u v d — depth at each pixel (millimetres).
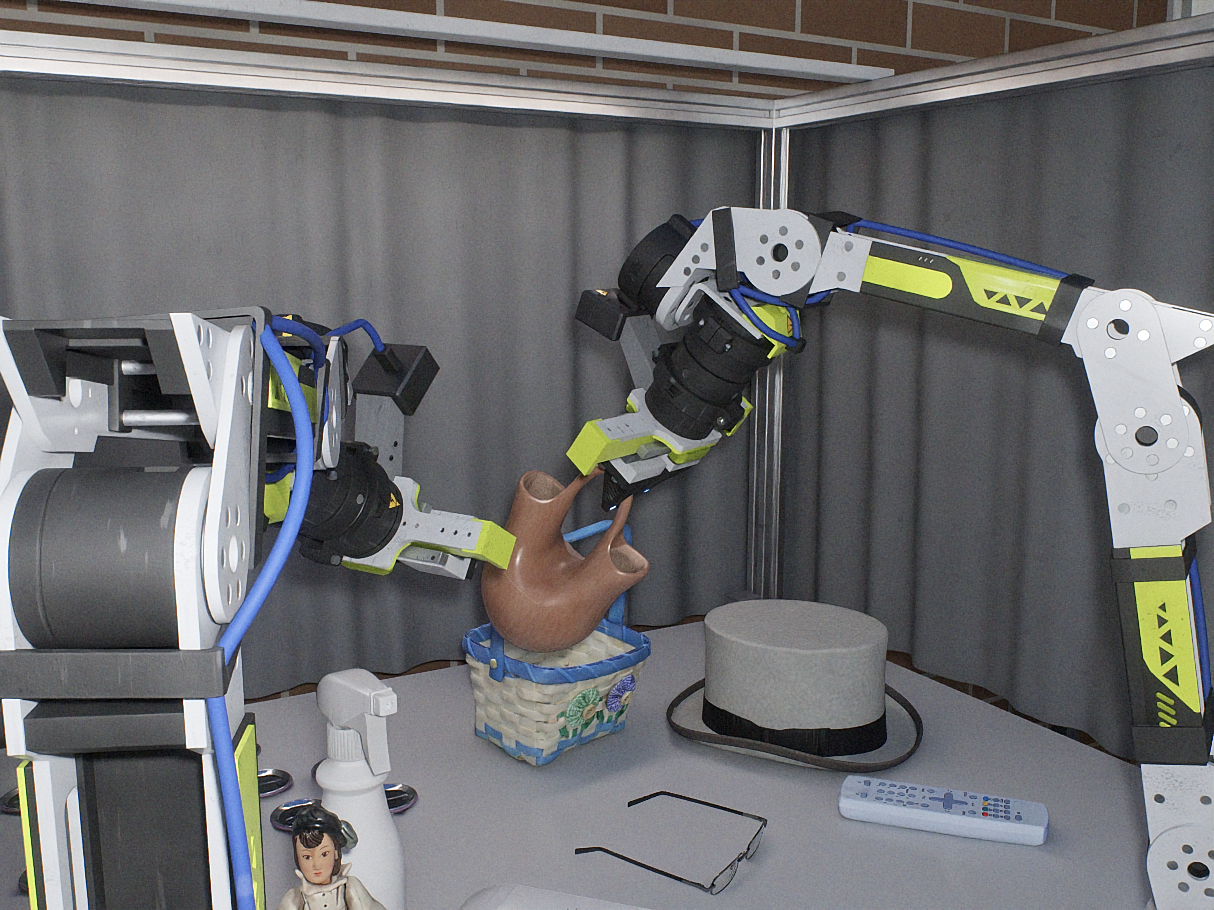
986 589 1377
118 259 1211
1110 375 650
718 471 1649
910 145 1424
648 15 1624
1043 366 1253
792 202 1581
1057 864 980
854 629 1227
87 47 1121
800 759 1143
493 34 1132
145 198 1225
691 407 789
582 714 1153
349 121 1330
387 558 706
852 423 1560
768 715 1190
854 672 1176
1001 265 702
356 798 789
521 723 1152
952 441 1388
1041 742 1233
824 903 921
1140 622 662
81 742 339
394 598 1424
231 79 1193
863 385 1540
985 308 678
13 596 328
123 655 330
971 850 1004
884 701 1232
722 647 1218
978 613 1390
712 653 1240
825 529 1606
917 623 1453
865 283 709
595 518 1579
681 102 1471
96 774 389
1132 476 657
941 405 1394
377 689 761
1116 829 1042
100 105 1182
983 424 1356
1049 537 1265
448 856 993
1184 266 1107
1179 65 1044
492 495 1486
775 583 1666
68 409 380
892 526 1505
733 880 955
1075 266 1212
